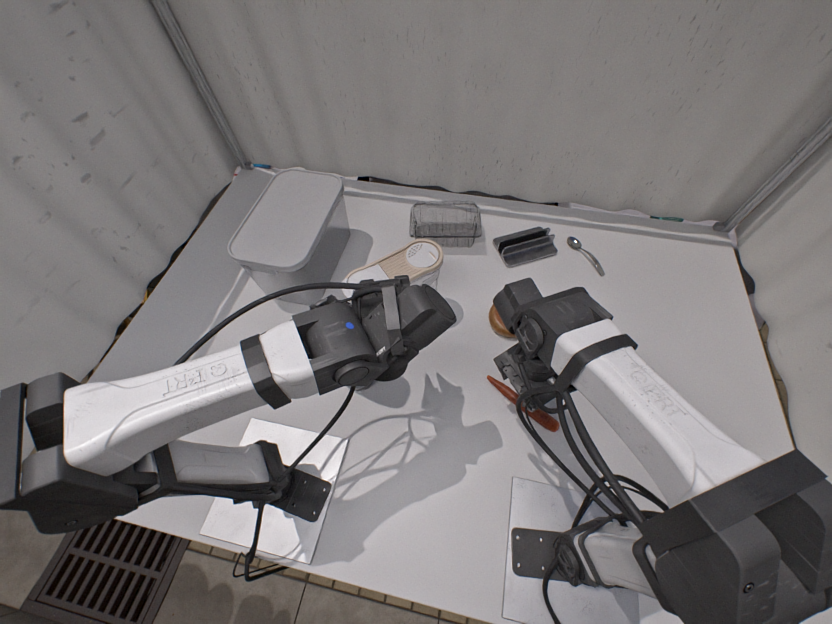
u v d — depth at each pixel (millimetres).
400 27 732
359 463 673
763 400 718
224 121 1000
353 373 333
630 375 304
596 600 555
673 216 980
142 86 788
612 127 818
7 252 615
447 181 1034
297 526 614
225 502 635
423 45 755
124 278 823
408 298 357
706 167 845
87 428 257
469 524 618
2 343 629
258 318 842
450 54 754
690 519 226
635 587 366
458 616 1216
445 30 722
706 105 743
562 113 802
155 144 839
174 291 887
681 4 615
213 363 297
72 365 745
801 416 676
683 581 256
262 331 823
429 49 761
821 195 719
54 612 1243
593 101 778
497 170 970
